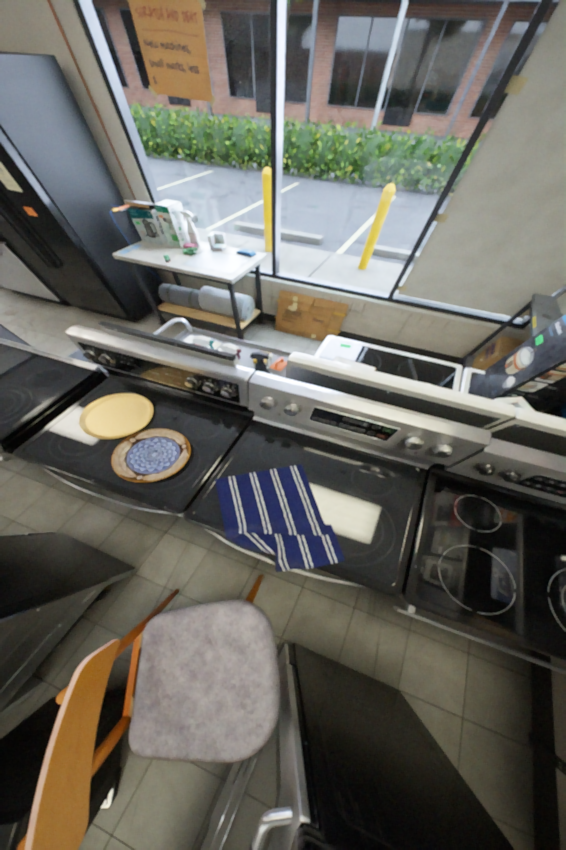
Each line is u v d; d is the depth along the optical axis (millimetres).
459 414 777
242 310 2313
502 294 1846
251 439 955
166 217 1893
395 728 900
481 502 846
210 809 995
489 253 1650
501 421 747
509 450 679
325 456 925
